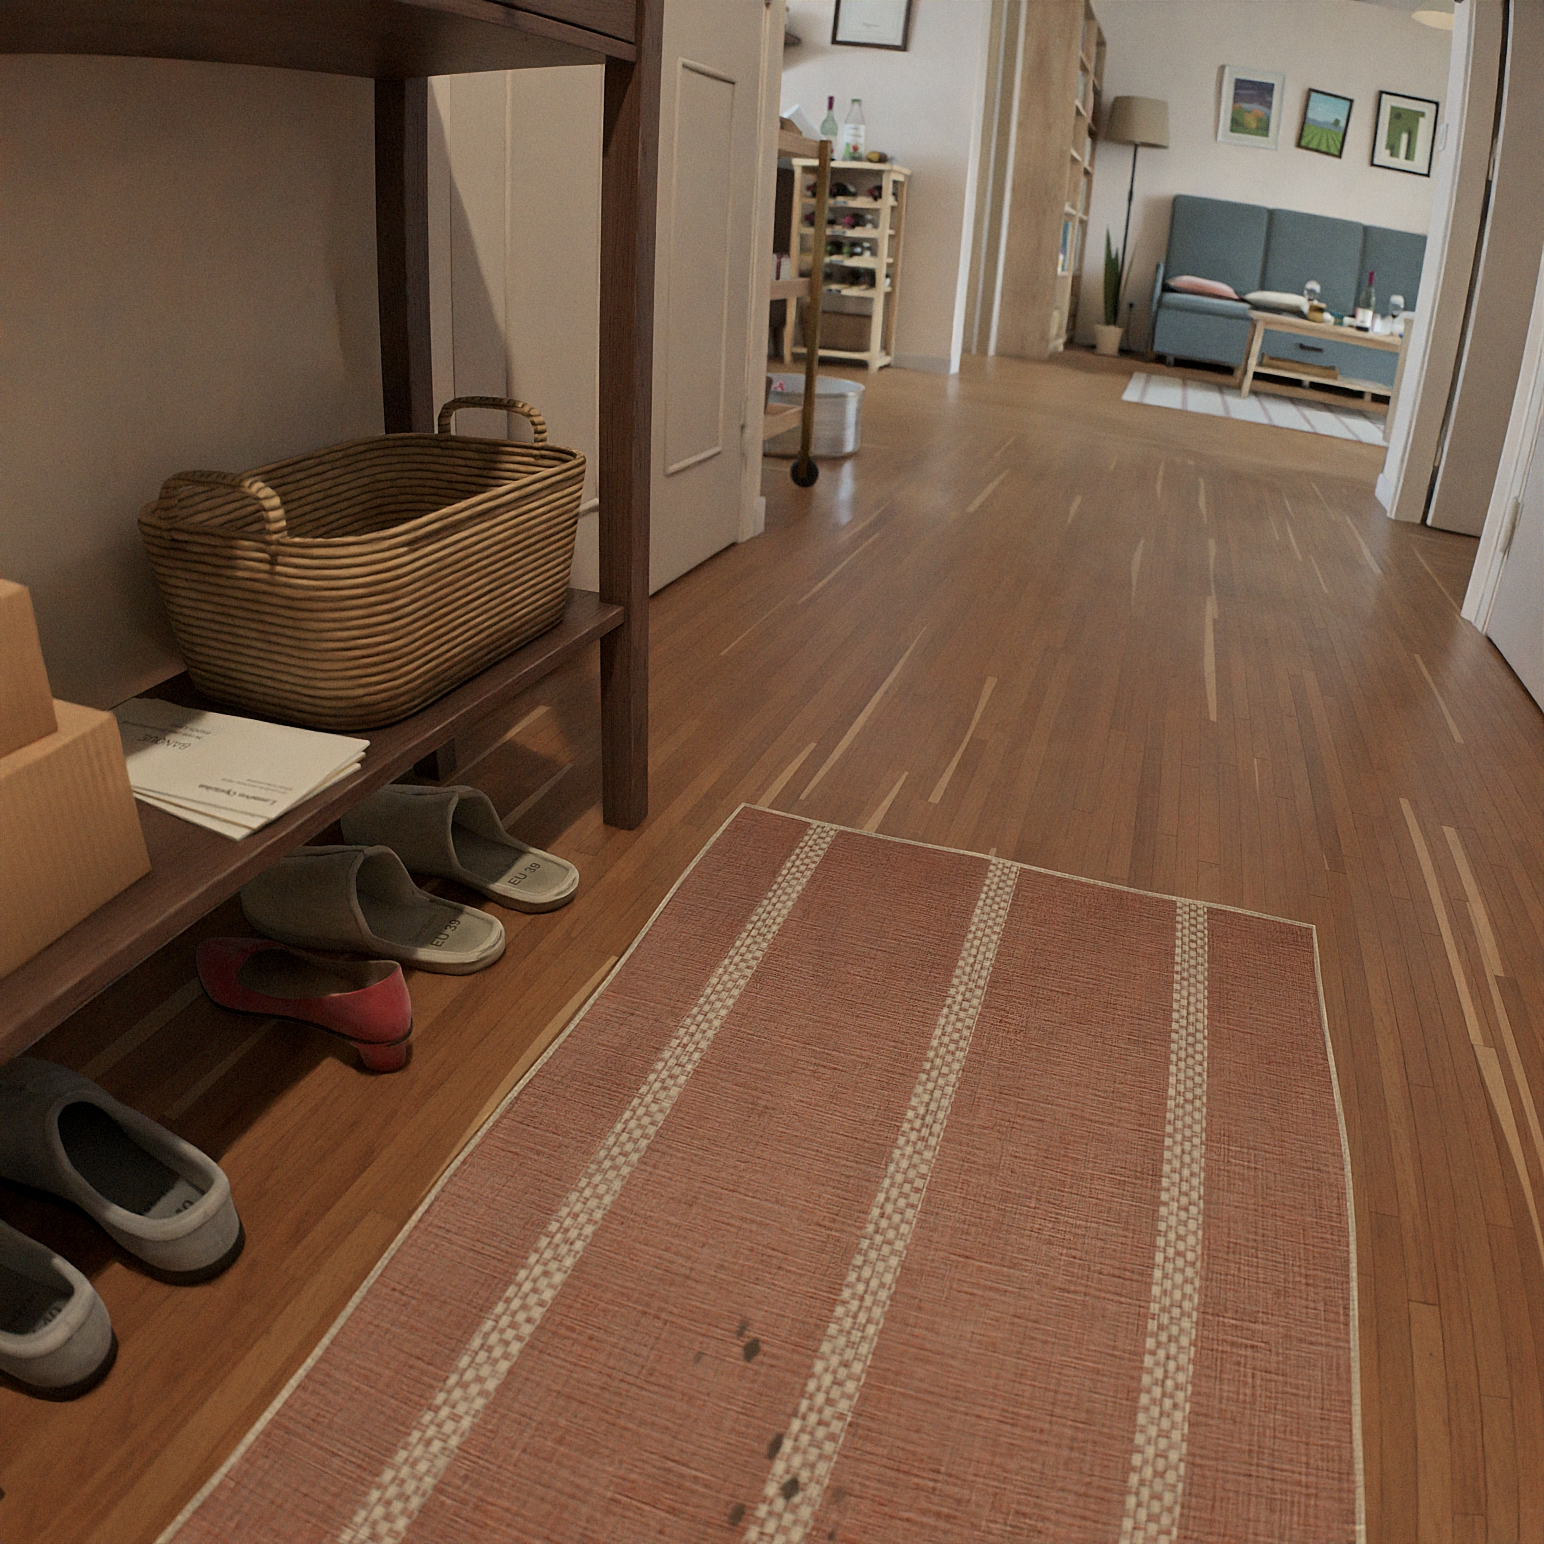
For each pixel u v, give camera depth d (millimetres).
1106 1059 835
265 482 852
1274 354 5851
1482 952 982
